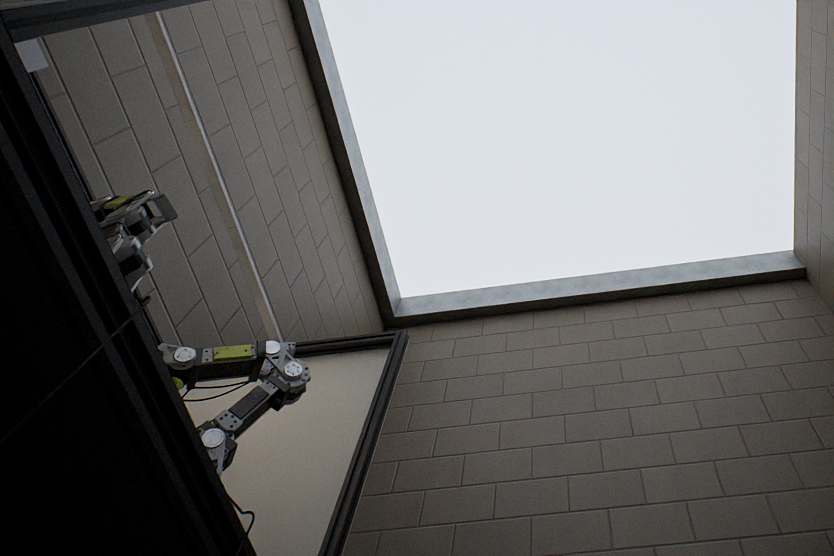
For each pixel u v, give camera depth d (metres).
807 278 4.249
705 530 2.673
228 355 1.285
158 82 2.327
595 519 2.801
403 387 3.849
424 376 3.918
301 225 3.361
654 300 4.309
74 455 0.898
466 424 3.473
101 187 1.974
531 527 2.812
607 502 2.873
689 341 3.848
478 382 3.788
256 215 2.904
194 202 2.445
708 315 4.062
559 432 3.315
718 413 3.272
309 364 1.953
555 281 4.570
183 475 0.886
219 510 0.939
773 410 3.235
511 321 4.333
